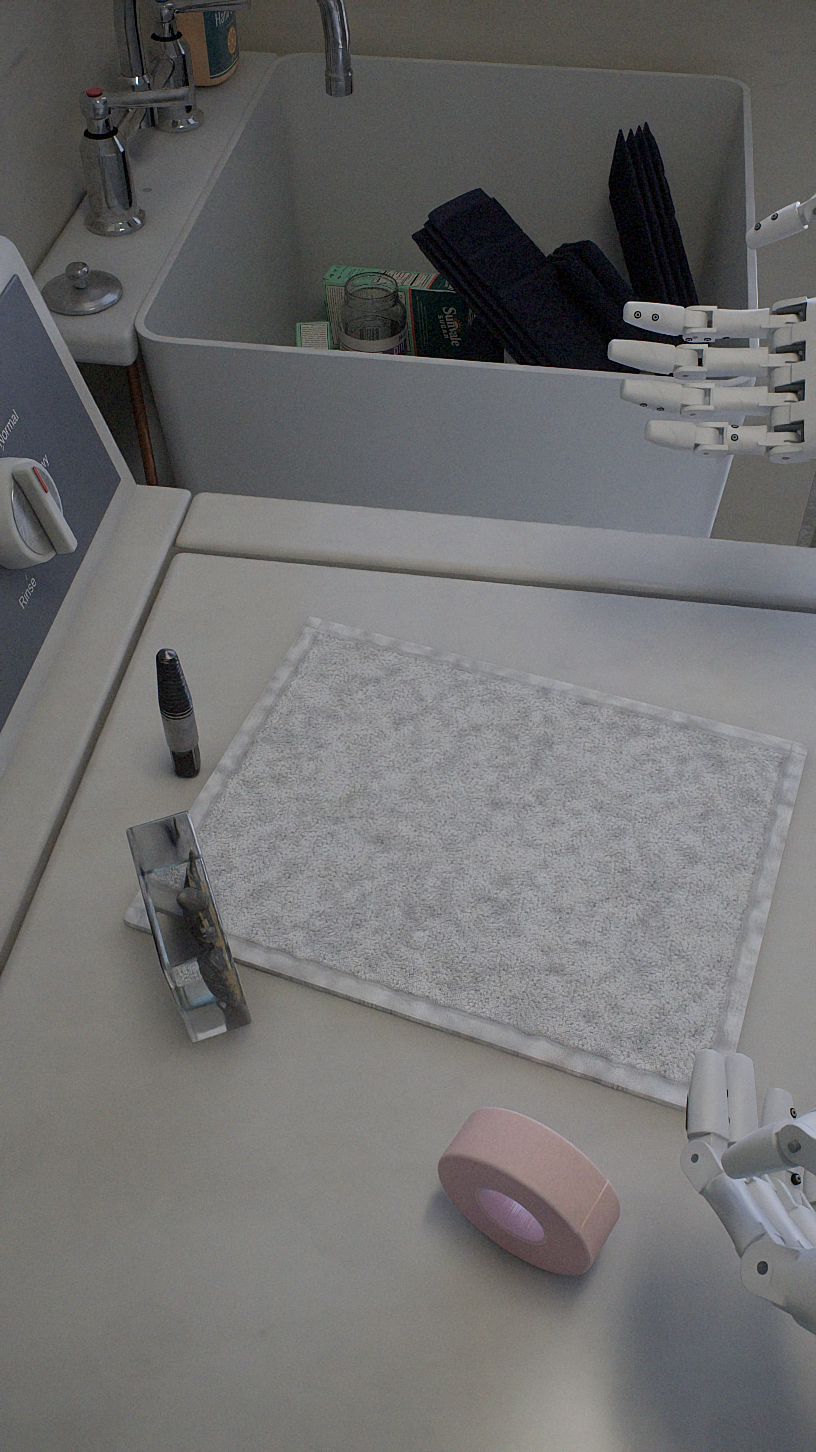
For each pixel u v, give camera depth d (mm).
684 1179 575
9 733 738
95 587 829
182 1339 533
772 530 1914
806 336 658
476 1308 540
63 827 706
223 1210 567
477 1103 599
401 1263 552
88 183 1203
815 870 682
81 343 1124
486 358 1386
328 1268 551
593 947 647
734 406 668
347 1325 536
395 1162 581
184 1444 508
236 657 786
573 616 807
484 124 1513
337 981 636
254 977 643
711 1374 523
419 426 1137
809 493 1859
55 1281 548
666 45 1467
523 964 641
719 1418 512
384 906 664
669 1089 598
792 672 775
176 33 1318
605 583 831
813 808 708
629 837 691
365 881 674
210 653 789
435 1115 595
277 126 1492
